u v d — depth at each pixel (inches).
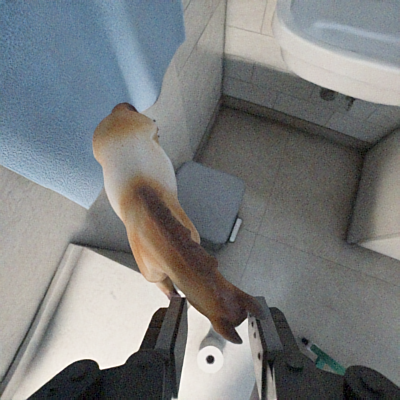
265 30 35.34
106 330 18.31
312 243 47.84
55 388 2.35
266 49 38.55
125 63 12.60
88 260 19.87
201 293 3.52
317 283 45.74
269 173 52.26
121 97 14.53
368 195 44.78
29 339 16.96
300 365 2.50
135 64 13.05
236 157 53.67
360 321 43.30
